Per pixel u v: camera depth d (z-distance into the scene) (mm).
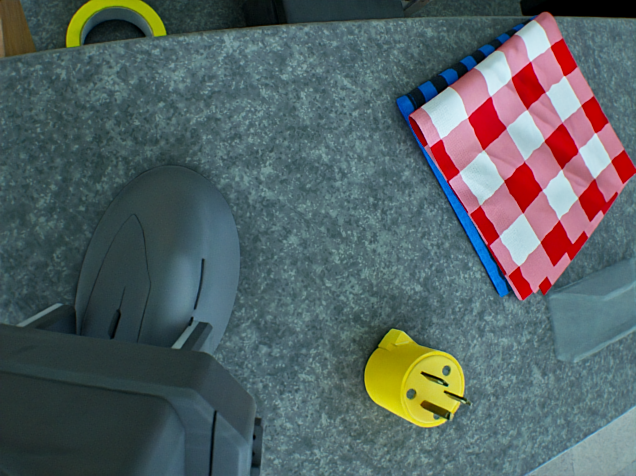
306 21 505
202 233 217
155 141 257
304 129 288
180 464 129
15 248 229
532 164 339
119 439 110
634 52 407
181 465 130
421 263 312
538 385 344
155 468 109
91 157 244
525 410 339
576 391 359
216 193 254
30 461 95
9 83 230
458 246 323
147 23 547
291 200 283
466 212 323
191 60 266
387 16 541
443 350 315
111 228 223
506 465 331
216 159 268
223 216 253
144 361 142
